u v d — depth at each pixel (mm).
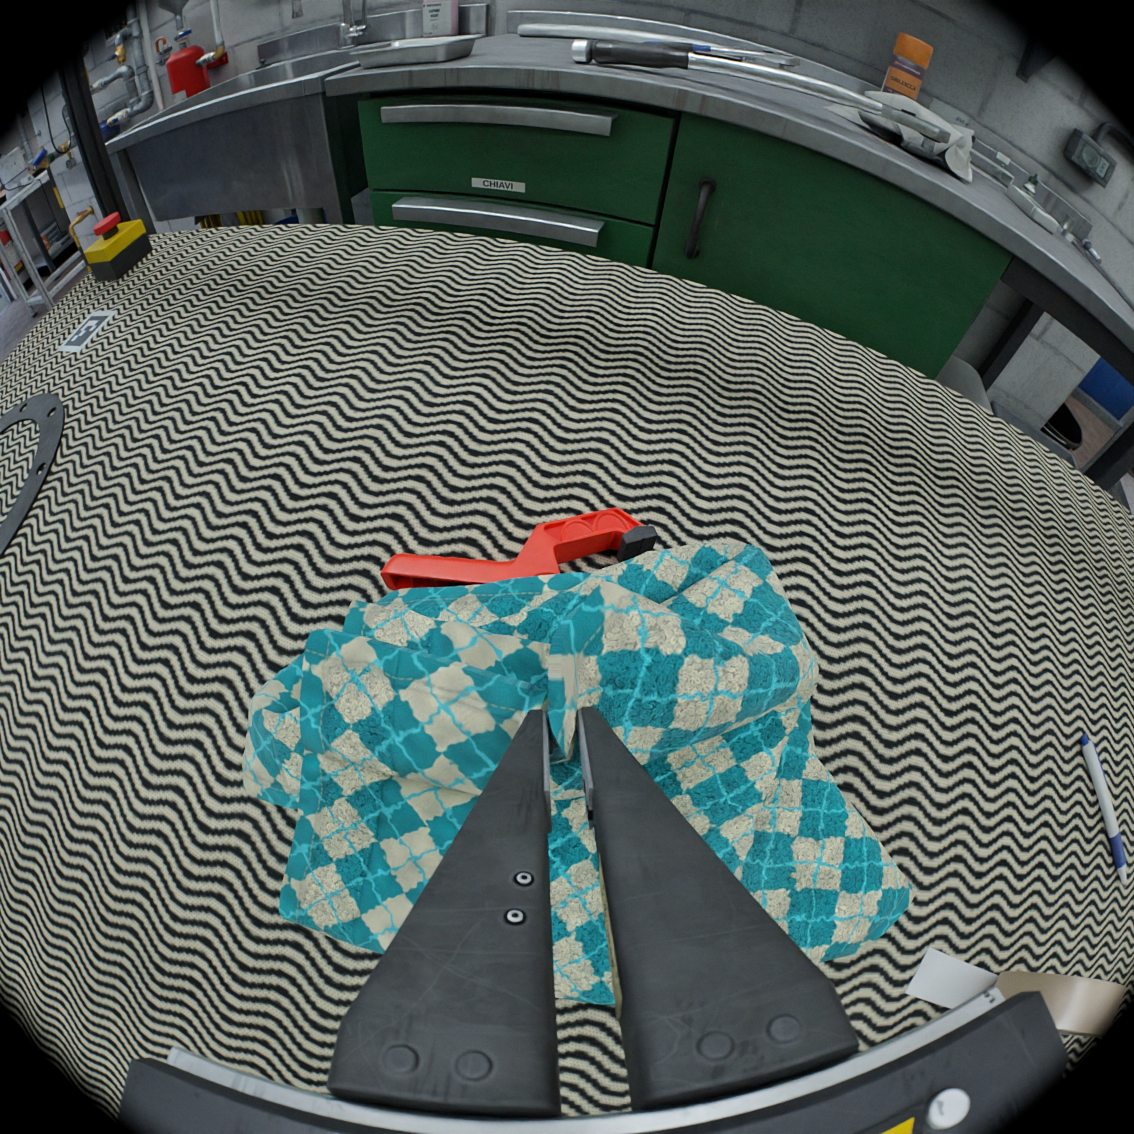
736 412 323
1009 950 162
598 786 107
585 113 415
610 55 375
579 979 159
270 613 239
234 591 242
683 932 66
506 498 279
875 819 207
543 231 565
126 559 245
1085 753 214
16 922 124
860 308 534
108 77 577
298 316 353
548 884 84
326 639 159
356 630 190
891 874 175
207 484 273
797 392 340
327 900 171
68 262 1754
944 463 325
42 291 1494
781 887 177
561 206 566
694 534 276
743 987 53
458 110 434
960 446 337
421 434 297
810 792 196
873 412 341
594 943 168
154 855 173
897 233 428
